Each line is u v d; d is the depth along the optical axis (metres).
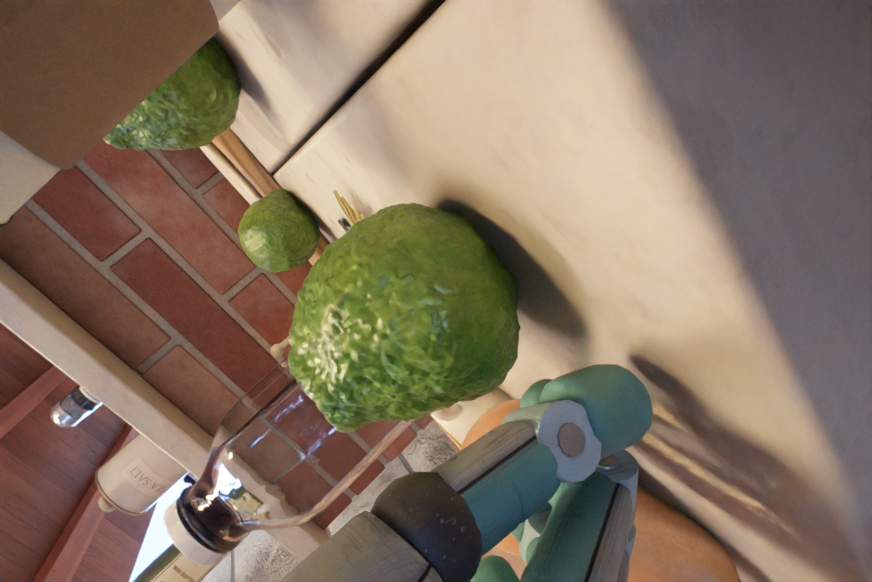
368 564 0.079
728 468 0.131
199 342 0.703
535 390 0.161
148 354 0.681
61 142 0.120
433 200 0.160
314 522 0.804
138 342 0.674
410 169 0.156
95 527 2.513
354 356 0.124
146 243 0.662
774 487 0.118
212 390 0.717
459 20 0.084
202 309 0.699
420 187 0.161
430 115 0.118
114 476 0.675
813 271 0.087
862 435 0.099
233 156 0.443
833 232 0.087
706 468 0.144
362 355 0.123
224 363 0.719
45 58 0.107
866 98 0.086
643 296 0.102
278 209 0.395
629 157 0.076
